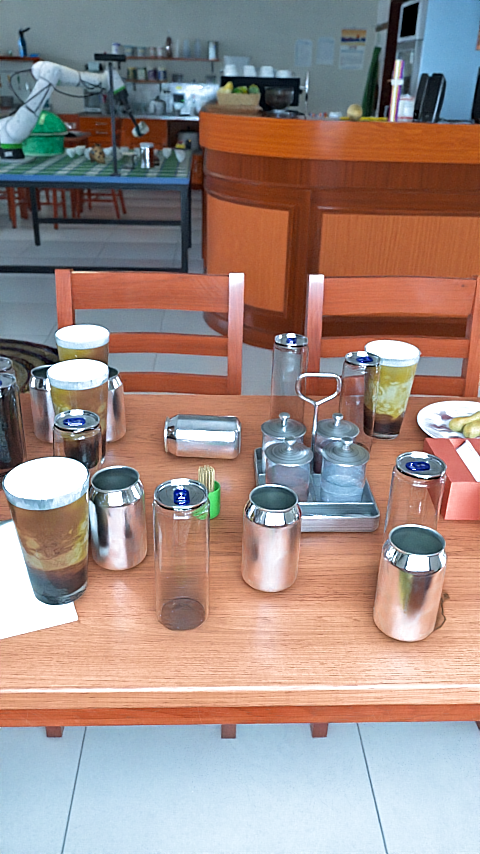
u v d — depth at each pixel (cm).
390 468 106.7
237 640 73.2
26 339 370.4
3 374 95.7
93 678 68.1
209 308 153.7
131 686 67.4
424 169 322.5
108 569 83.2
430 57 500.4
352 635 74.4
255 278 356.6
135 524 80.3
